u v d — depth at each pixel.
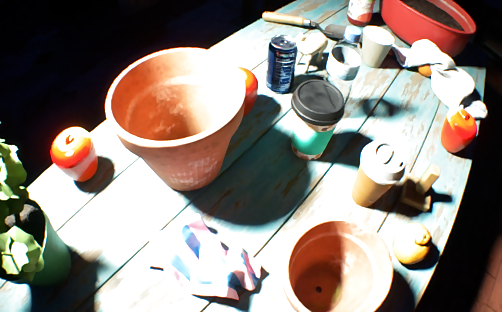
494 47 1.486
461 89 0.655
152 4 2.413
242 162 0.571
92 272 0.442
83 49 2.084
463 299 1.027
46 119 1.663
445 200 0.517
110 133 0.611
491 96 1.867
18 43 2.281
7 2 3.152
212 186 0.542
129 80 0.458
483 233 1.214
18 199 0.337
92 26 2.293
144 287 0.435
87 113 1.680
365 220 0.501
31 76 1.937
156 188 0.538
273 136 0.606
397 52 0.768
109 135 0.608
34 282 0.350
